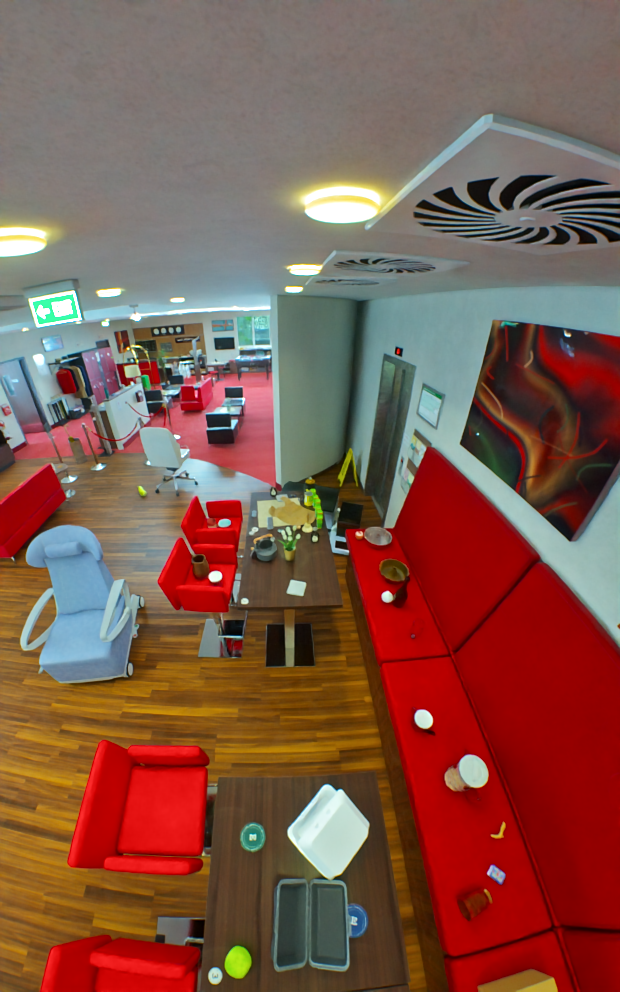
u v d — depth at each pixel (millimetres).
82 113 189
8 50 104
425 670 1689
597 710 838
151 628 2717
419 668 1703
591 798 756
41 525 4052
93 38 115
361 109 217
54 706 2043
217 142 276
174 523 4092
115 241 643
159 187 382
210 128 247
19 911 996
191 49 140
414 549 2401
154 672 2357
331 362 4185
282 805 947
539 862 846
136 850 904
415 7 104
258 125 247
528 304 1259
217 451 6087
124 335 11643
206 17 115
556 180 269
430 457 2282
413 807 1162
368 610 2090
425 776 1225
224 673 2374
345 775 1027
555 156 222
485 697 1410
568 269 749
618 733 744
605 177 230
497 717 1298
